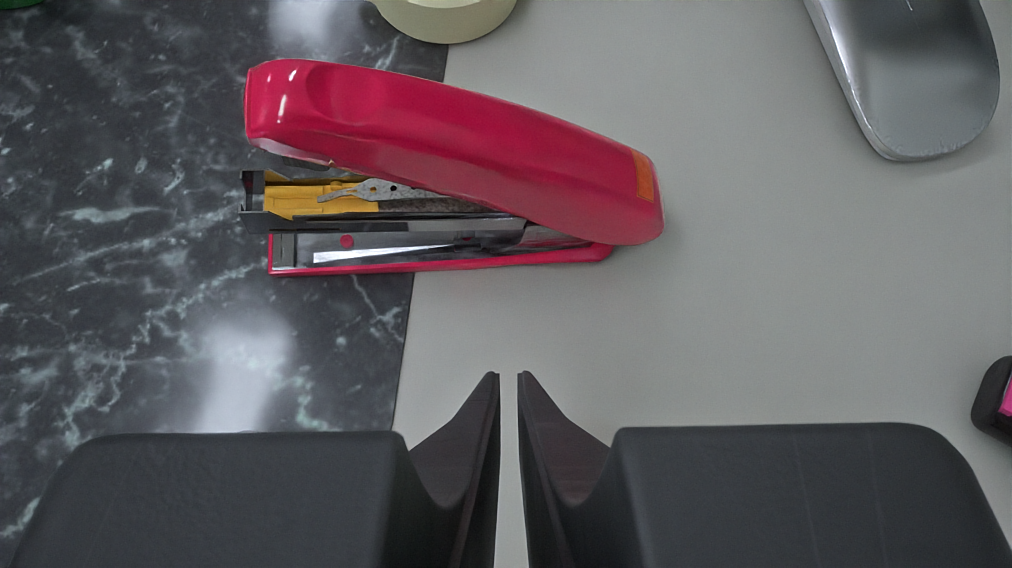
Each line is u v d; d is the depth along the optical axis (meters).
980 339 0.229
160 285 0.227
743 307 0.231
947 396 0.224
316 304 0.226
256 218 0.188
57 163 0.238
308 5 0.260
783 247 0.237
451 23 0.245
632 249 0.236
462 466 0.092
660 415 0.220
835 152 0.248
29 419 0.213
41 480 0.208
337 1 0.260
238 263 0.230
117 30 0.254
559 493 0.078
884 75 0.236
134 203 0.235
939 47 0.238
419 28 0.249
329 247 0.227
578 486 0.081
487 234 0.227
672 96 0.253
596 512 0.050
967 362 0.227
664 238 0.237
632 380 0.223
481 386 0.136
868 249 0.238
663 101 0.253
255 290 0.227
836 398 0.223
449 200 0.204
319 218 0.193
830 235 0.239
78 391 0.216
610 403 0.220
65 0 0.258
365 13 0.259
